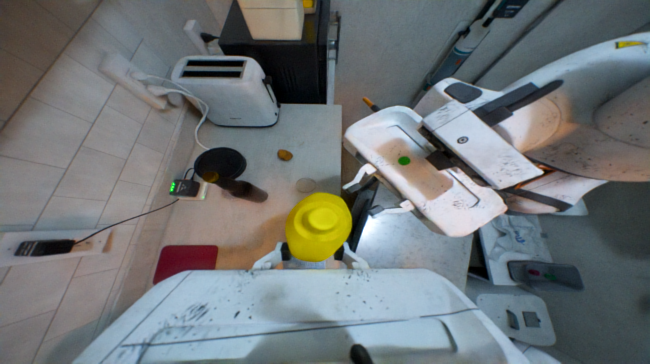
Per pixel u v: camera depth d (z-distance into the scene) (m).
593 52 0.128
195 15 0.569
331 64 0.779
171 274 0.445
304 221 0.097
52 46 0.279
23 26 0.253
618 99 0.115
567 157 0.145
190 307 0.079
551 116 0.124
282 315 0.078
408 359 0.063
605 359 0.697
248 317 0.076
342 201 0.142
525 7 0.603
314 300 0.086
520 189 0.326
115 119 0.366
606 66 0.120
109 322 0.367
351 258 0.135
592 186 0.286
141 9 0.410
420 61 0.813
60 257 0.284
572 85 0.125
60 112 0.291
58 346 0.301
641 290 0.626
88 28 0.319
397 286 0.098
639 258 0.633
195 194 0.483
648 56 0.118
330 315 0.079
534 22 0.621
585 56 0.129
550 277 0.833
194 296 0.085
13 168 0.250
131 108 0.394
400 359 0.062
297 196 0.514
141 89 0.393
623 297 0.662
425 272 0.111
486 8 0.575
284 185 0.526
